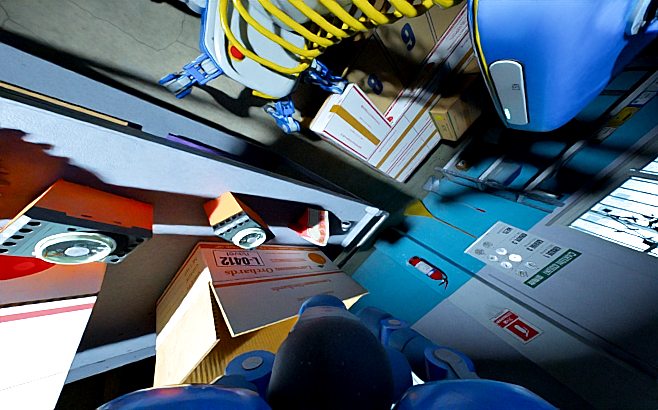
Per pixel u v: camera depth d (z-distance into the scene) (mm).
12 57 453
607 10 117
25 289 155
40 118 163
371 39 871
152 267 312
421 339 90
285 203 379
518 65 152
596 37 133
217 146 806
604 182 1891
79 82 524
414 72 1119
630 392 1373
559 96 186
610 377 1435
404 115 1144
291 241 471
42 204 153
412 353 84
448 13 994
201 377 297
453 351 81
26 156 172
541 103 197
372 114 1006
